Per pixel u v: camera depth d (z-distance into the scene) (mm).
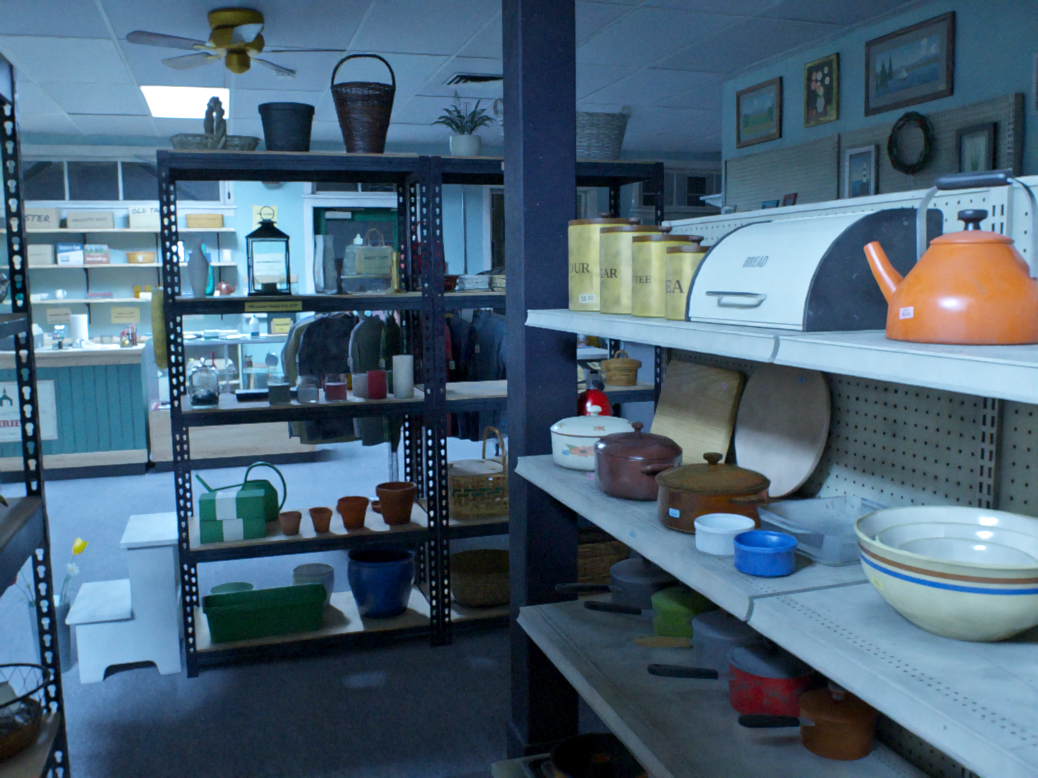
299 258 8671
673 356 2342
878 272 1187
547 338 2374
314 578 3592
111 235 8159
